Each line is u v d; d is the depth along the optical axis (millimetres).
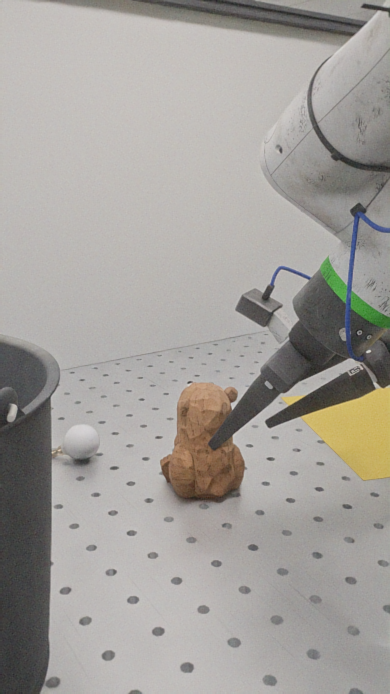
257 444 934
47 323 1197
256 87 1327
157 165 1242
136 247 1264
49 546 484
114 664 531
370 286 603
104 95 1142
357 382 718
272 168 583
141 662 533
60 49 1076
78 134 1133
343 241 614
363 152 492
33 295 1166
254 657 540
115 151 1183
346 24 1392
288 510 762
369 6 385
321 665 533
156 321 1340
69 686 509
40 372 502
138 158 1214
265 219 1438
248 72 1306
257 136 1363
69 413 1037
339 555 678
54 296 1191
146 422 1006
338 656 542
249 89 1318
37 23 1044
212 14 1223
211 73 1256
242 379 1203
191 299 1378
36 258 1150
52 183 1130
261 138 1370
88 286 1226
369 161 503
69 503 772
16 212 1107
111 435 958
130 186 1220
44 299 1181
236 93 1302
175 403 1083
